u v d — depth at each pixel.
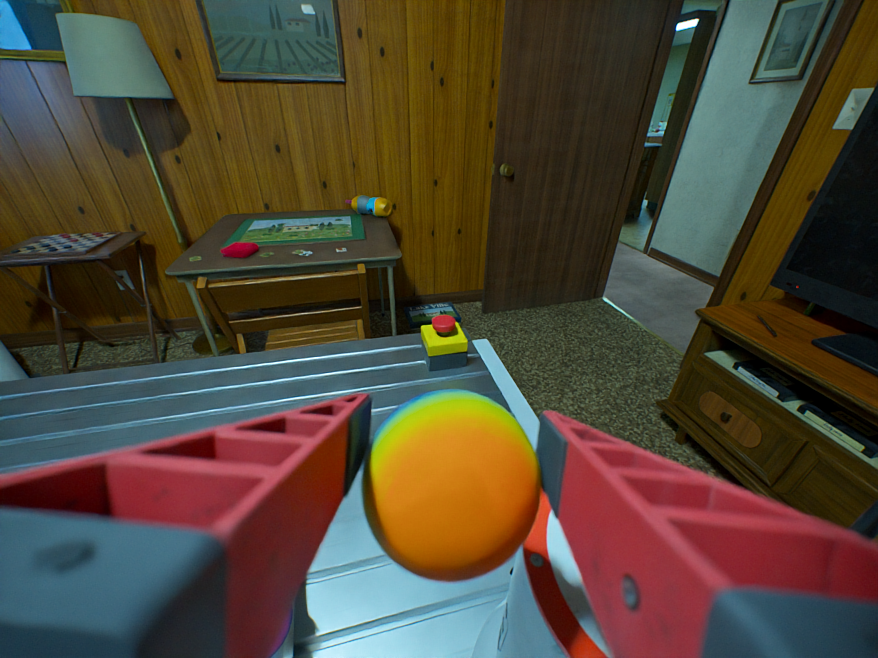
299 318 1.122
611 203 2.324
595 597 0.067
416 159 2.112
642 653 0.051
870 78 1.176
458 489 0.085
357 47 1.790
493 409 0.099
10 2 1.464
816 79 1.295
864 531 0.184
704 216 2.972
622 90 1.984
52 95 1.632
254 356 0.652
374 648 0.301
